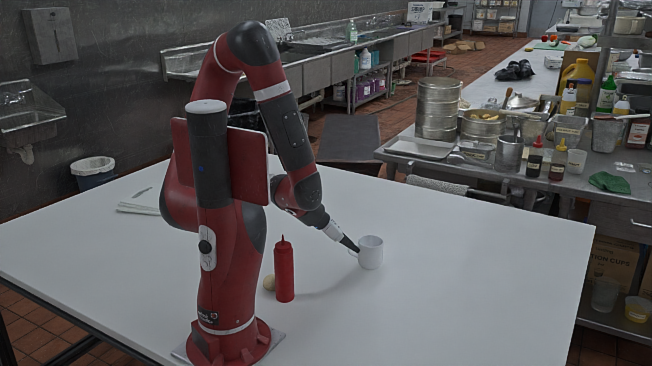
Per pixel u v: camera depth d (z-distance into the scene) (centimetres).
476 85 396.1
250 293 113.9
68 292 144.8
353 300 141.3
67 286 147.6
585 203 347.5
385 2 830.2
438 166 236.7
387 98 738.1
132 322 132.5
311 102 596.7
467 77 883.0
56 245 169.6
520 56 529.8
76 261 160.3
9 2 323.4
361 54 658.2
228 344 115.1
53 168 372.6
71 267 157.0
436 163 236.8
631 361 241.3
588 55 332.3
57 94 363.9
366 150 323.0
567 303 140.0
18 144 313.1
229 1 502.8
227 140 102.1
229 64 121.7
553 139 265.3
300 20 620.7
